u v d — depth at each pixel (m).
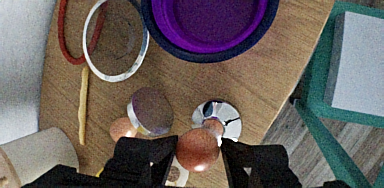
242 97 0.205
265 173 0.083
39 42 0.326
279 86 0.187
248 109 0.204
